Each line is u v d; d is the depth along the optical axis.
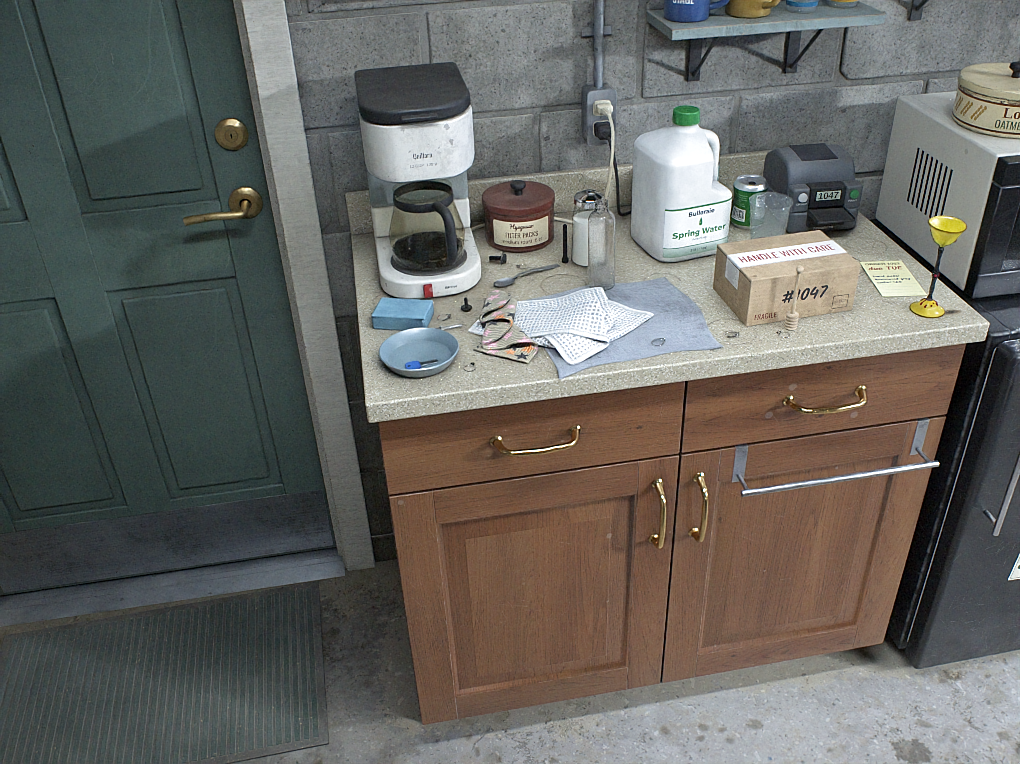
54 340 1.943
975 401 1.661
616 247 1.766
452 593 1.664
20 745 1.939
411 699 2.016
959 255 1.674
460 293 1.638
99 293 1.902
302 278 1.880
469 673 1.786
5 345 1.929
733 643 1.884
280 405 2.127
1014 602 1.907
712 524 1.676
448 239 1.545
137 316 1.947
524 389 1.407
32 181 1.756
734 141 1.911
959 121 1.651
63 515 2.187
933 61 1.886
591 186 1.881
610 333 1.487
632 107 1.828
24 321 1.908
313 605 2.241
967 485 1.705
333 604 2.249
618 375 1.424
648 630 1.804
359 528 2.266
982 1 1.834
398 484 1.497
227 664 2.101
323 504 2.305
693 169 1.608
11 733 1.965
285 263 1.908
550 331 1.471
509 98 1.775
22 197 1.768
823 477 1.667
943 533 1.803
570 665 1.827
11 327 1.910
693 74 1.801
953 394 1.713
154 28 1.651
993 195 1.559
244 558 2.356
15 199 1.777
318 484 2.269
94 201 1.807
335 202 1.831
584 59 1.760
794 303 1.480
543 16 1.703
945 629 1.914
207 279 1.930
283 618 2.209
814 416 1.577
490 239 1.774
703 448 1.572
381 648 2.134
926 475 1.707
